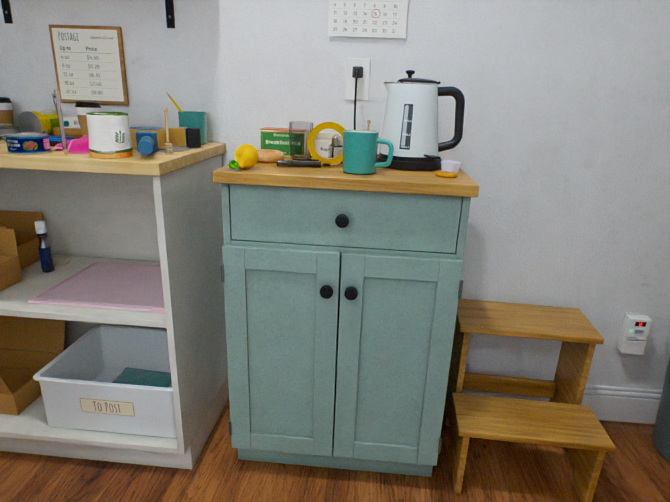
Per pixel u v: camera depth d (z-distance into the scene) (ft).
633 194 4.543
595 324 5.010
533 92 4.318
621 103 4.289
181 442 4.131
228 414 5.168
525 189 4.608
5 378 5.014
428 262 3.537
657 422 4.898
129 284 4.376
